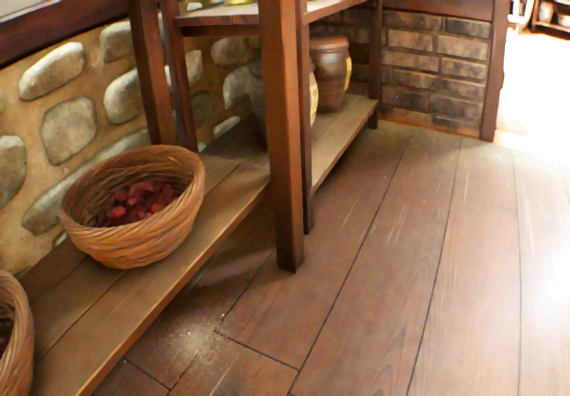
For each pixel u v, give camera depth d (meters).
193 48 1.171
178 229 0.620
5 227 0.684
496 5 1.204
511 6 4.082
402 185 1.228
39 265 0.642
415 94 1.532
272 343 0.771
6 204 0.679
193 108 1.215
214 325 0.815
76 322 0.537
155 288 0.593
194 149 1.142
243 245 1.032
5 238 0.686
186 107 1.072
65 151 0.800
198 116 1.245
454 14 1.302
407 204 1.140
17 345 0.378
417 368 0.695
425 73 1.475
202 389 0.686
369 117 1.572
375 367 0.708
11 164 0.667
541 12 3.655
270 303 0.861
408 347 0.737
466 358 0.696
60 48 0.729
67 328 0.521
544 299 0.784
